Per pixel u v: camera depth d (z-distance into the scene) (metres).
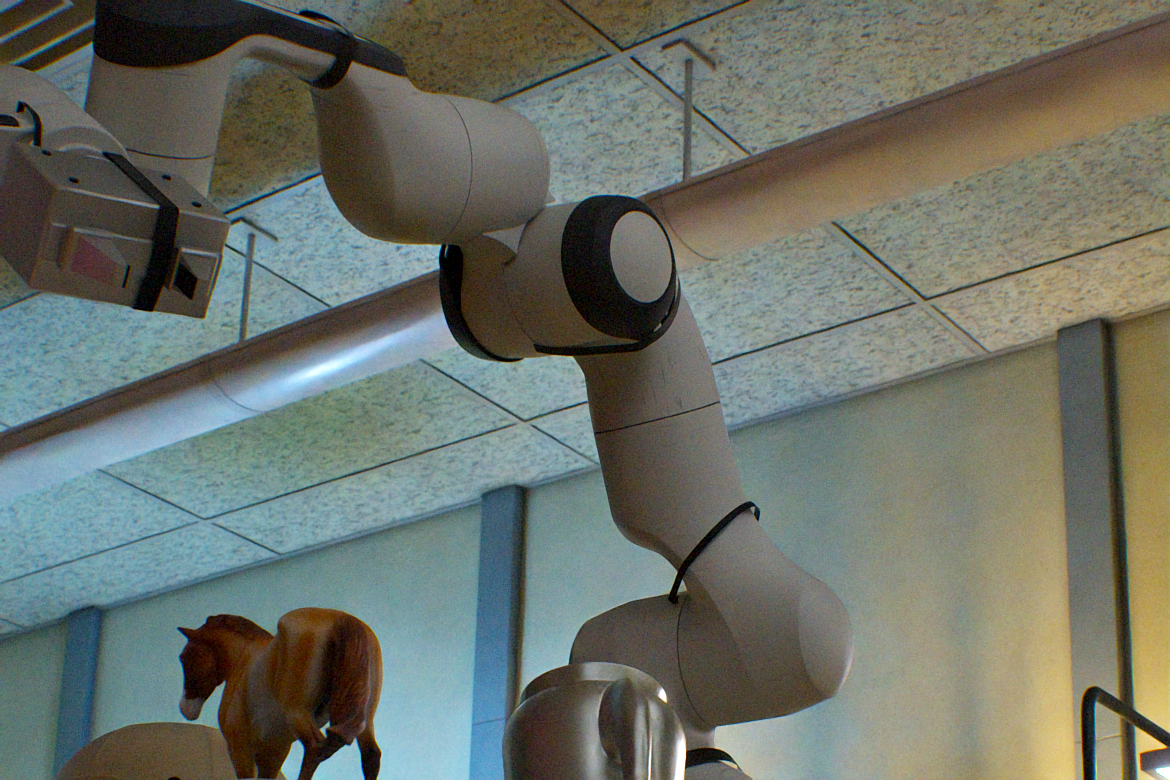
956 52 4.531
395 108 1.701
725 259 5.328
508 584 6.440
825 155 4.160
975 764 5.430
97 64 1.567
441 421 6.177
